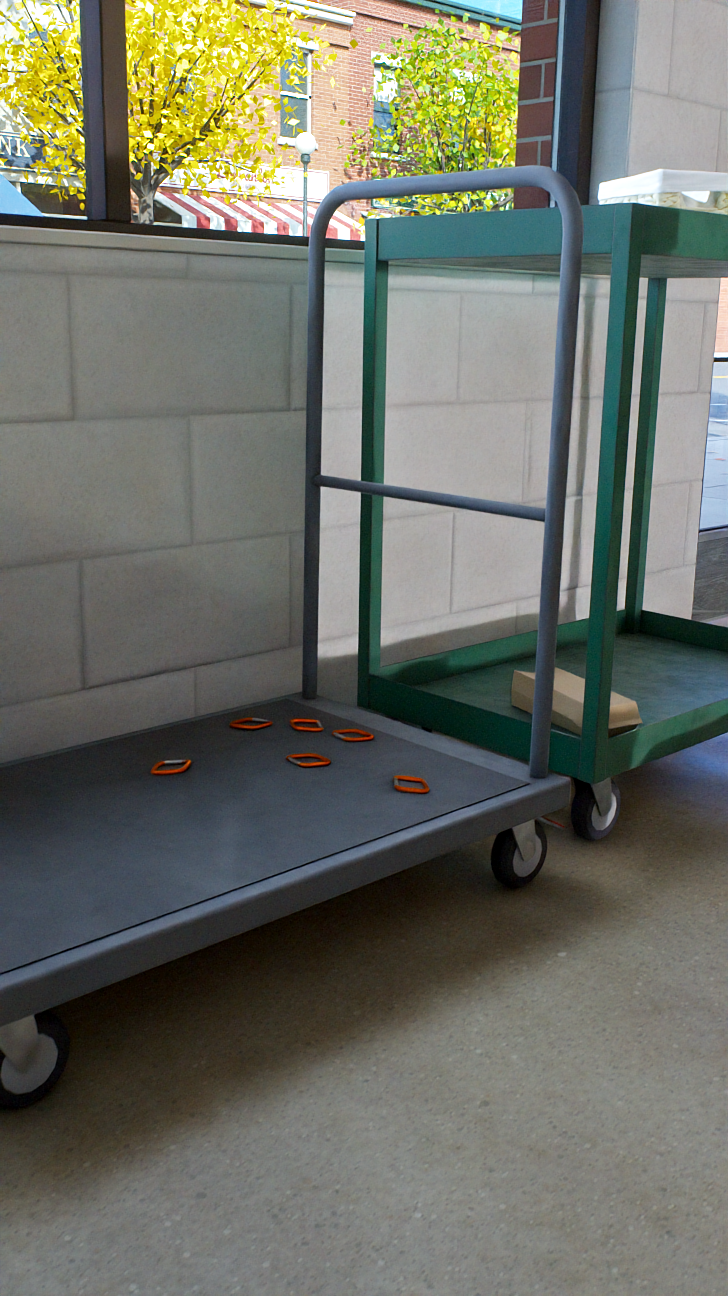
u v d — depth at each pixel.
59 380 1.795
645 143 2.597
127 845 1.468
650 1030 1.406
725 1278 1.042
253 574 2.109
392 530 2.316
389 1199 1.127
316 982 1.494
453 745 1.842
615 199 2.205
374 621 2.105
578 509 2.686
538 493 2.584
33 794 1.618
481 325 2.370
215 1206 1.114
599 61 2.578
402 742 1.845
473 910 1.684
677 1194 1.141
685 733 1.960
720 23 2.691
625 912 1.687
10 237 1.703
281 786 1.662
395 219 1.910
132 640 1.968
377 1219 1.102
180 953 1.293
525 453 2.535
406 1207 1.118
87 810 1.569
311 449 1.951
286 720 1.935
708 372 2.923
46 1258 1.049
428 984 1.494
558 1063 1.340
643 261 1.831
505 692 2.210
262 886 1.373
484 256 1.798
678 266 1.964
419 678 2.243
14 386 1.750
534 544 2.607
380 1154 1.188
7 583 1.803
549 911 1.686
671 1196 1.138
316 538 1.987
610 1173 1.168
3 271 1.710
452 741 1.859
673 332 2.796
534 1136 1.219
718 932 1.636
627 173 2.578
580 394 2.615
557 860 1.846
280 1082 1.297
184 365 1.935
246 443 2.046
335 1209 1.113
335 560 2.233
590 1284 1.032
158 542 1.966
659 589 2.963
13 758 1.865
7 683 1.834
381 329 1.986
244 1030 1.390
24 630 1.836
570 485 2.652
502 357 2.428
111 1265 1.043
